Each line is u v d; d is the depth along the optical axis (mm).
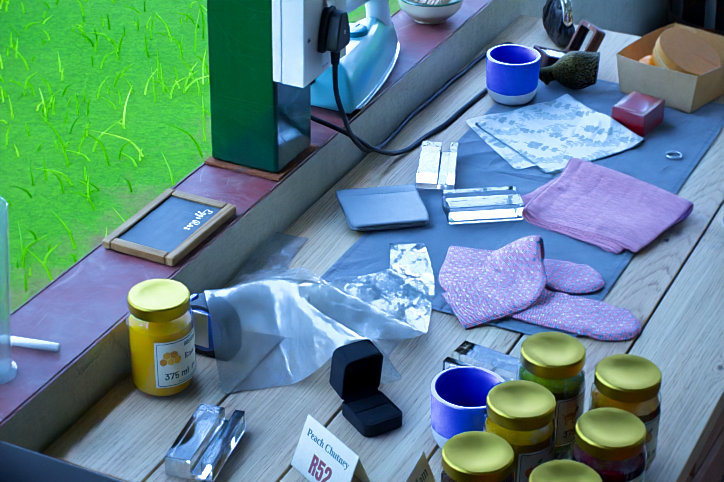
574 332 1967
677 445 1785
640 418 1686
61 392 1783
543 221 2193
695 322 2000
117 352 1873
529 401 1649
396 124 2478
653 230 2167
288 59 2059
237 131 2155
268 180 2160
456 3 2597
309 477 1723
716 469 2675
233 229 2065
